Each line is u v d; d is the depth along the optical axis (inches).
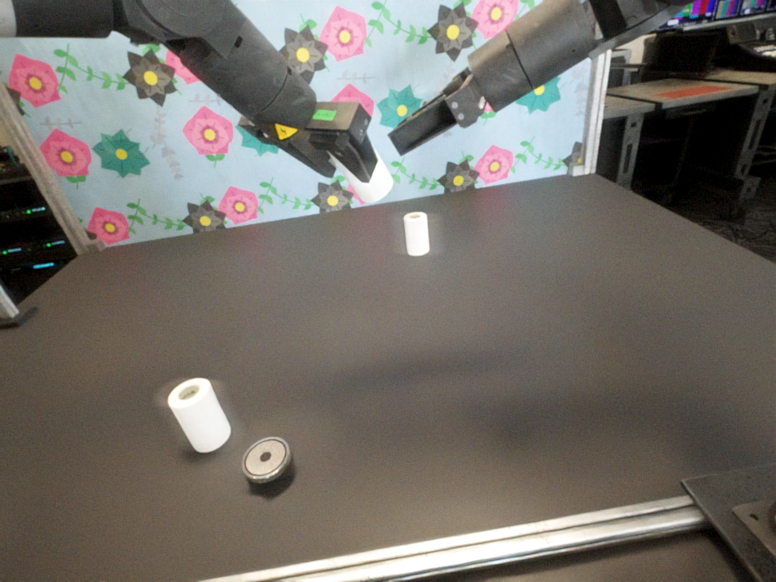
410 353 22.64
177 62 35.47
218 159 39.85
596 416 17.62
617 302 24.11
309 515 15.53
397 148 15.88
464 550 13.19
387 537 14.48
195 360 24.60
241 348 25.03
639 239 30.08
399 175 42.43
